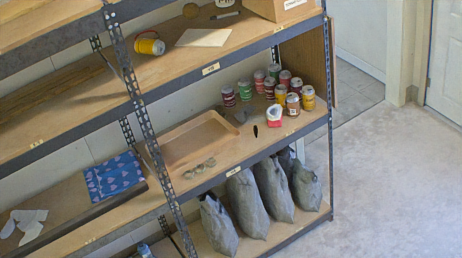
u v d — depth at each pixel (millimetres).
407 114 3611
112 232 2036
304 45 2397
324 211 2876
